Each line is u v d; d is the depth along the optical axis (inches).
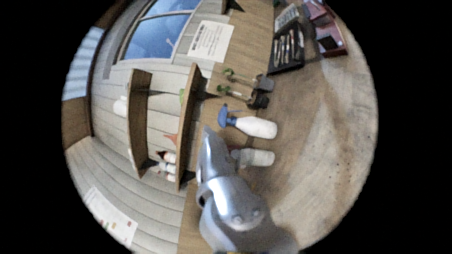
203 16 16.37
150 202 16.34
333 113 5.08
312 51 7.03
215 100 23.40
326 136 5.70
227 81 22.35
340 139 3.79
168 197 21.17
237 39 19.32
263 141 18.25
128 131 15.91
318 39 3.59
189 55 19.71
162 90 21.71
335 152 4.05
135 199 14.19
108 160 19.09
